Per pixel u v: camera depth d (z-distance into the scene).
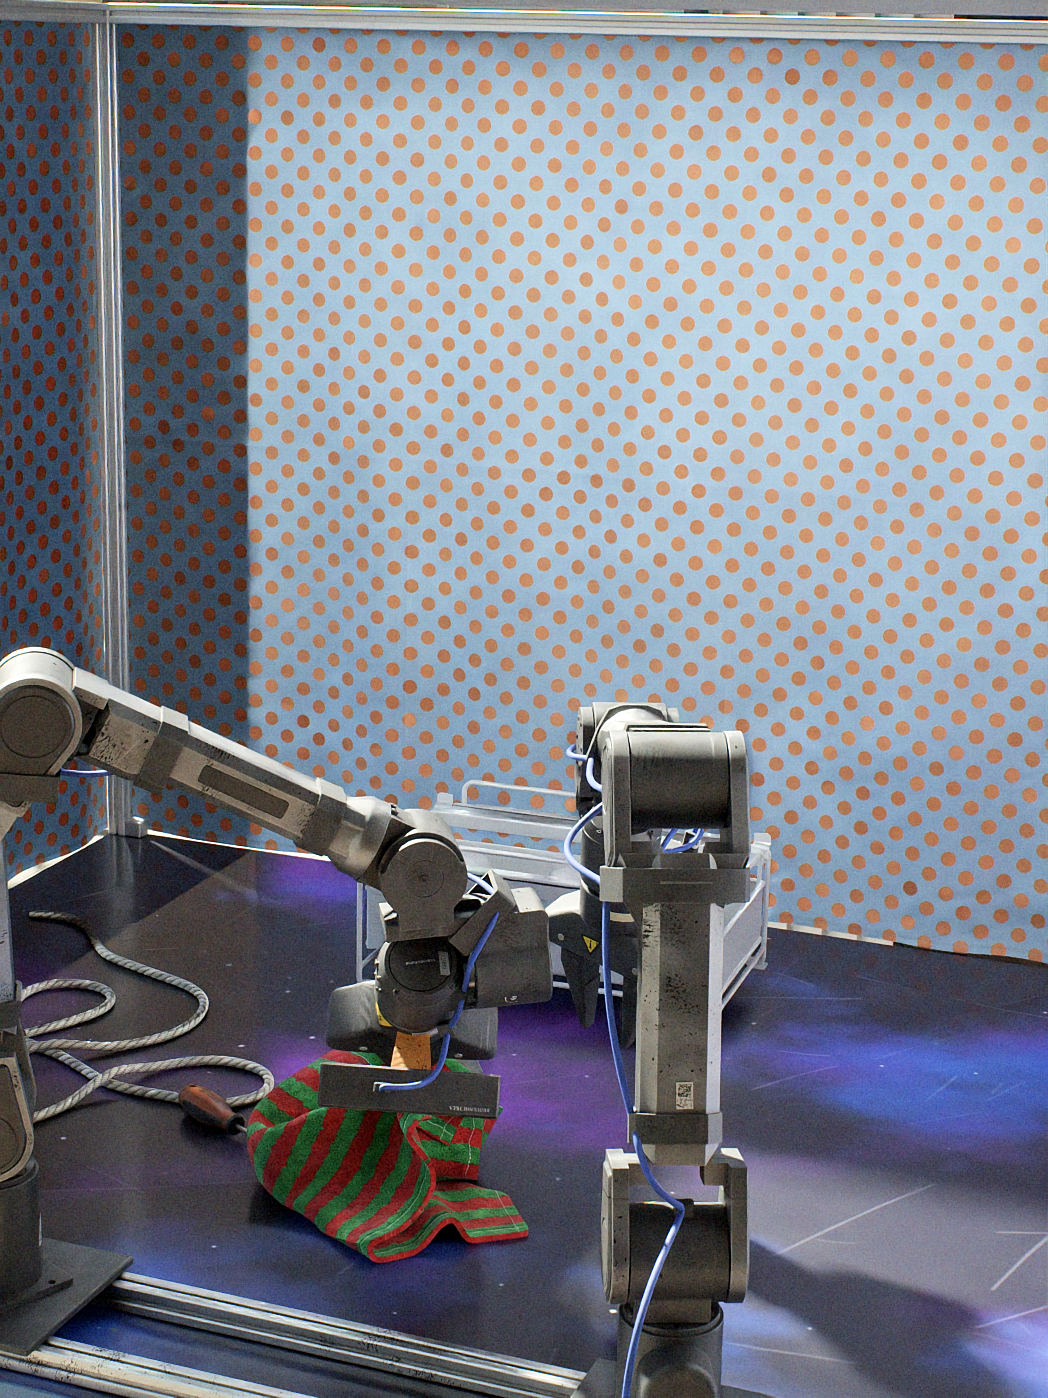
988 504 2.304
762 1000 2.281
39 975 2.300
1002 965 2.384
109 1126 1.985
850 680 2.395
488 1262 1.779
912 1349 1.674
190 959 2.348
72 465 2.556
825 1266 1.785
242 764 1.595
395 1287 1.740
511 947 1.656
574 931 1.855
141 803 2.724
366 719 2.586
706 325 2.358
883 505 2.339
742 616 2.419
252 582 2.602
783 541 2.388
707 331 2.359
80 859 2.625
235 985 2.287
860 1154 1.968
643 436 2.404
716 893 1.444
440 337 2.464
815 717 2.421
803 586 2.393
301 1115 1.841
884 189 2.269
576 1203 1.873
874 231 2.282
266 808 1.601
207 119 2.495
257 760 1.614
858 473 2.343
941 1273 1.779
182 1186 1.885
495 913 1.642
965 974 2.358
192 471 2.593
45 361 2.495
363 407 2.505
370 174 2.443
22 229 2.435
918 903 2.418
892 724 2.387
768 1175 1.927
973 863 2.391
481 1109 1.682
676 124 2.321
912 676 2.368
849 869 2.443
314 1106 1.880
